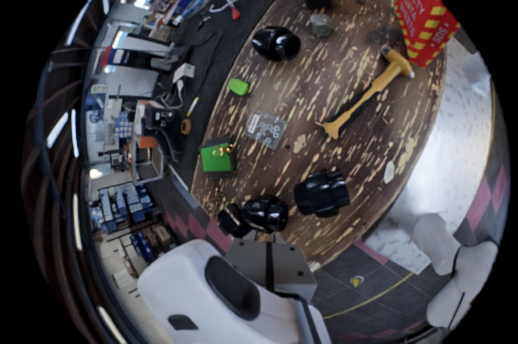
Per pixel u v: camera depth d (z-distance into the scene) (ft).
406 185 1.032
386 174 0.827
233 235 1.307
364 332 2.935
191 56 1.725
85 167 8.180
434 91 0.419
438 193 0.769
